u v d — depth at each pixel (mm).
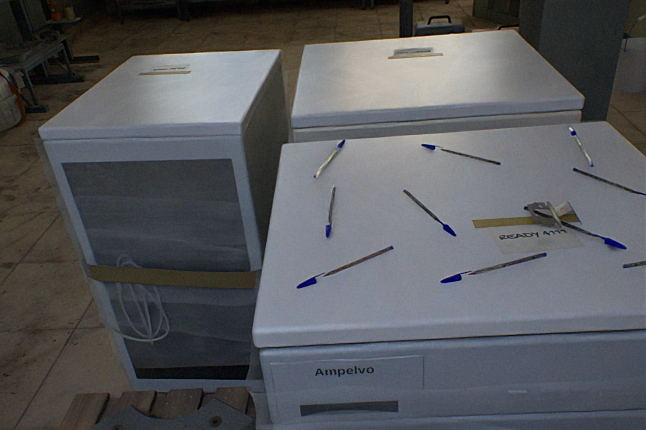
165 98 1358
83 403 1522
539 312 633
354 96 1261
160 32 5635
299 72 1444
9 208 2744
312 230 809
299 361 662
